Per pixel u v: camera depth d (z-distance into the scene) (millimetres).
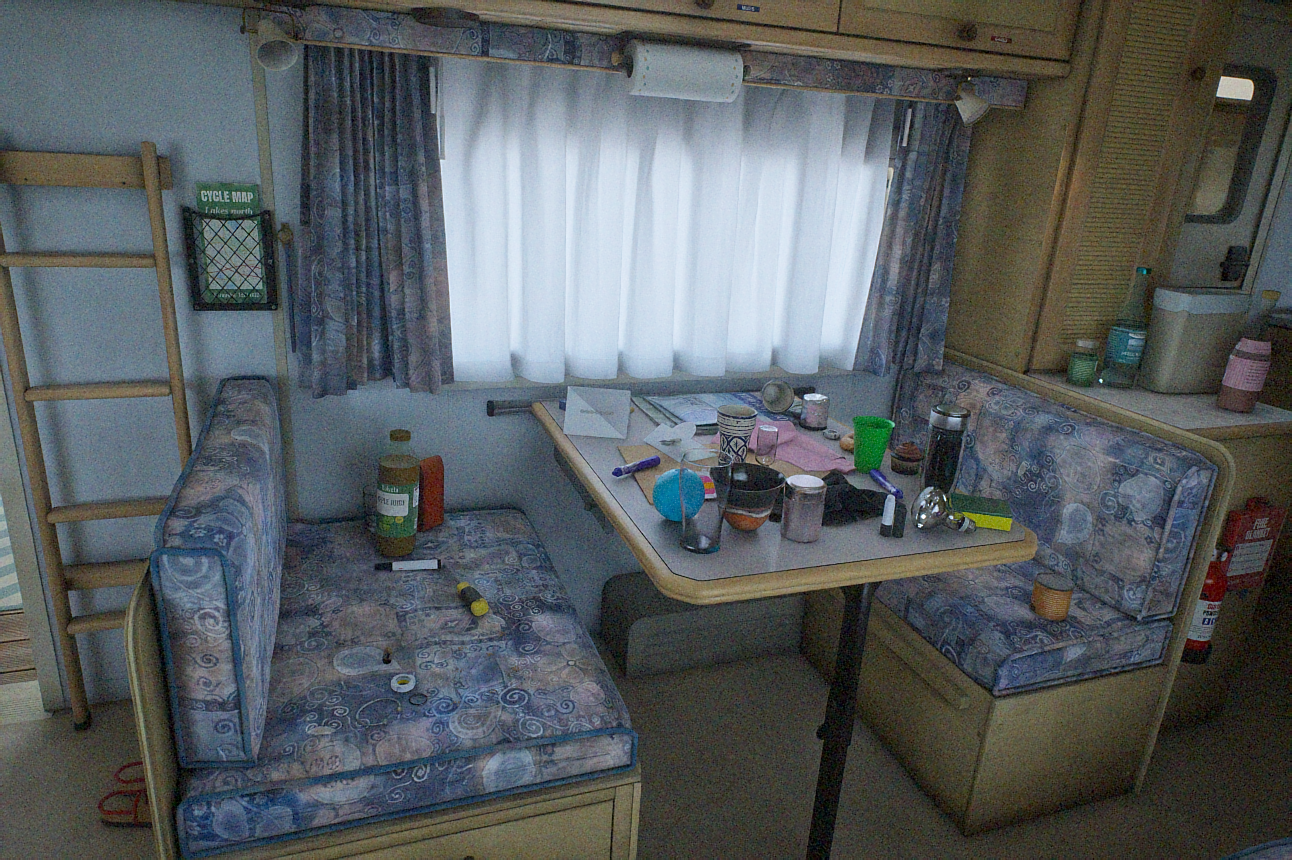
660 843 1633
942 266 2183
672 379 2131
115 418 1754
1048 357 2114
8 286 1545
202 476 1259
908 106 2059
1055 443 1852
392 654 1441
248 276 1727
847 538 1390
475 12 1477
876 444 1653
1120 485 1702
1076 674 1671
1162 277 2187
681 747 1900
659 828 1669
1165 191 2060
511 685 1392
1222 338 1984
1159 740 2021
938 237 2144
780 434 1833
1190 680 2031
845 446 1806
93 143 1591
